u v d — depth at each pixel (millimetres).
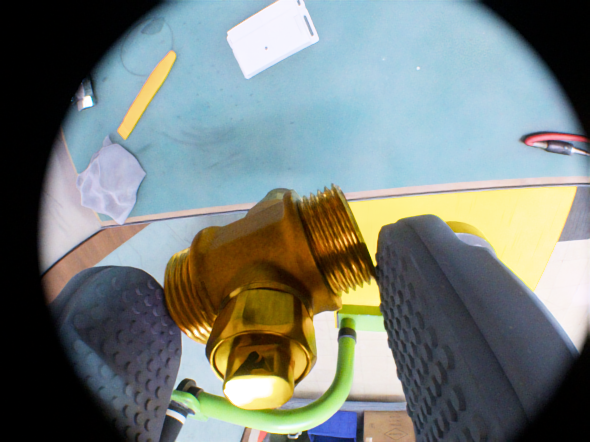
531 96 201
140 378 51
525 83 196
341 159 260
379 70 213
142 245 526
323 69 219
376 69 213
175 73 234
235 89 237
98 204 313
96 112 264
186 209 320
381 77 216
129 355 50
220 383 757
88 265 392
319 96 232
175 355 66
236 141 265
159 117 261
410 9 184
